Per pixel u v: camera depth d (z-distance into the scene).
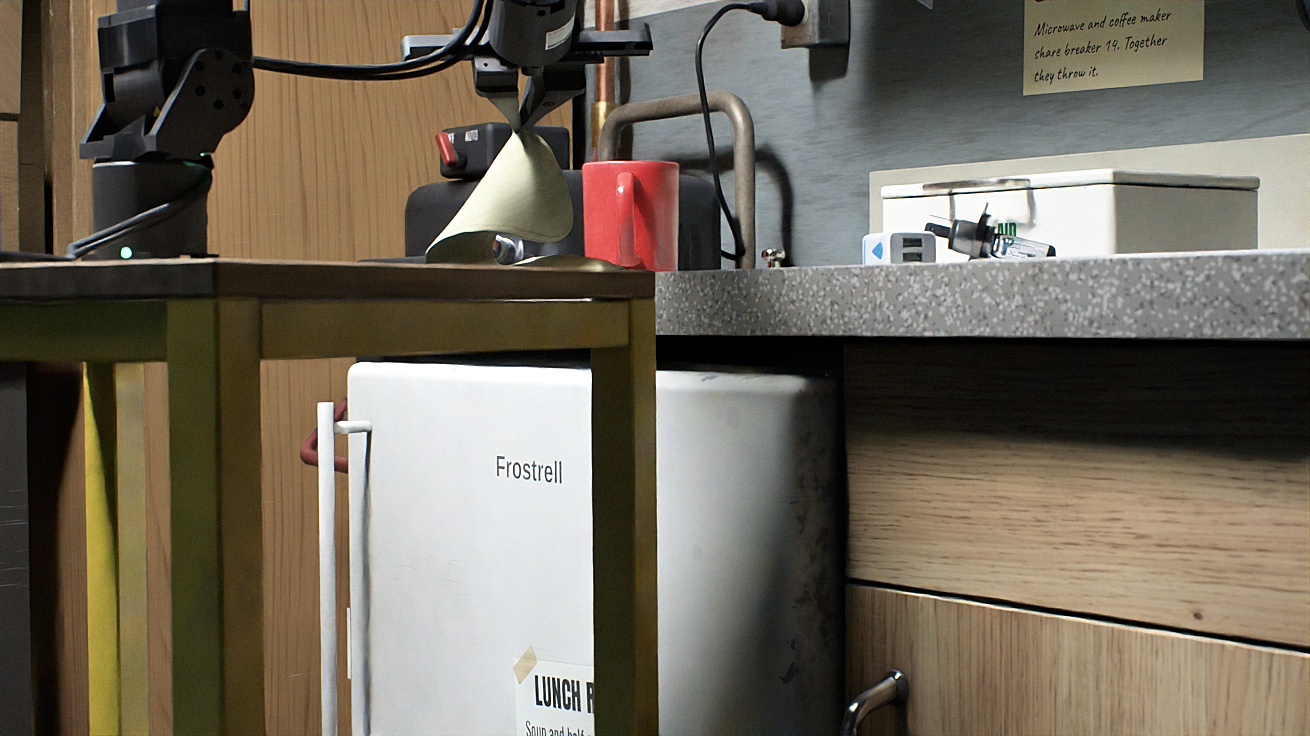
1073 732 1.058
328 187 2.169
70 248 1.064
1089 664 1.048
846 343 1.194
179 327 0.849
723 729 1.232
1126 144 1.735
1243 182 1.510
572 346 1.093
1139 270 0.965
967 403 1.115
